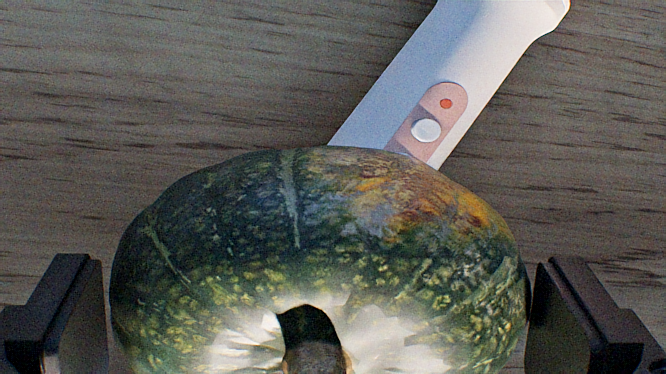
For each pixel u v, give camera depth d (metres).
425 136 0.243
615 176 0.304
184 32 0.258
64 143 0.244
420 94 0.245
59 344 0.153
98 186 0.247
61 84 0.245
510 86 0.293
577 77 0.302
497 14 0.252
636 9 0.312
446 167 0.283
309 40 0.270
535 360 0.189
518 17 0.253
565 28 0.302
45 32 0.245
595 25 0.306
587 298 0.168
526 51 0.296
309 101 0.269
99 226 0.246
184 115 0.256
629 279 0.303
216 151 0.258
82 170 0.245
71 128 0.245
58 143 0.244
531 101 0.295
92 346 0.179
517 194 0.291
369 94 0.253
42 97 0.243
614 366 0.154
